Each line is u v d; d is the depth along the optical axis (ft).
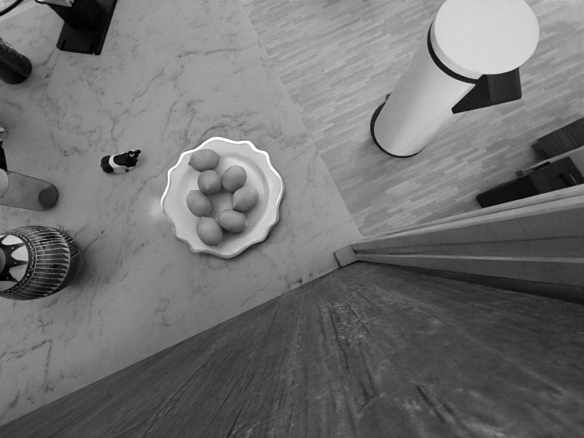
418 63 3.041
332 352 0.514
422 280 0.697
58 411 1.281
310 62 5.202
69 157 2.040
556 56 4.919
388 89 5.014
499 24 2.591
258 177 1.893
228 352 0.890
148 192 1.956
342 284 1.148
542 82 4.855
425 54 2.878
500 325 0.355
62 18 2.081
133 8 2.224
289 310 1.120
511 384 0.256
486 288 0.482
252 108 2.013
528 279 0.434
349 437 0.284
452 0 2.692
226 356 0.851
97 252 1.906
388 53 5.133
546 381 0.242
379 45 5.171
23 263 1.457
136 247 1.895
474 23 2.610
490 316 0.387
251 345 0.843
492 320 0.375
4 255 1.415
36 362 1.809
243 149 1.894
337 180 4.793
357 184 4.760
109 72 2.139
